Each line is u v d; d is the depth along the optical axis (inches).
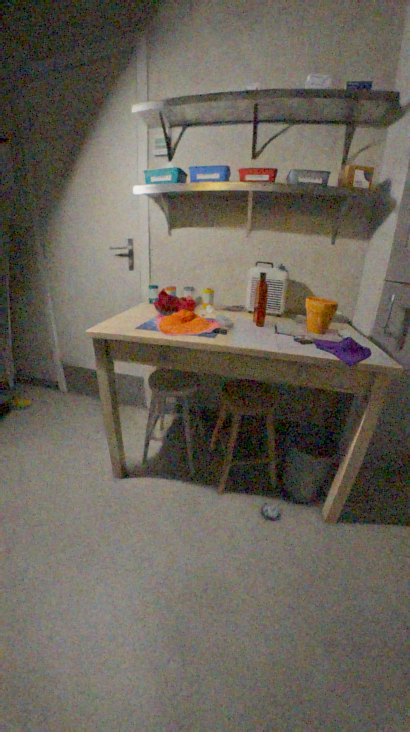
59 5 41.22
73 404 74.22
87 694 21.95
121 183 53.00
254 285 49.14
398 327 41.55
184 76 42.42
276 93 33.75
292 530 40.78
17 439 58.35
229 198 49.41
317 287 51.59
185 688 23.05
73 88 47.14
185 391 47.53
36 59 46.14
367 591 31.18
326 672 23.85
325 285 51.00
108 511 43.34
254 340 35.78
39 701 20.88
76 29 42.50
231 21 37.27
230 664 25.01
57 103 48.98
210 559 36.57
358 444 34.82
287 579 33.60
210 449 58.41
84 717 20.34
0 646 24.38
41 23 43.11
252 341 35.34
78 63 44.93
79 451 56.64
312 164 43.35
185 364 37.72
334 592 31.52
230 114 41.18
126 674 23.82
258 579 33.79
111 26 41.23
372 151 39.88
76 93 47.43
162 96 44.60
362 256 46.99
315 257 49.52
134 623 28.44
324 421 62.45
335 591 31.63
